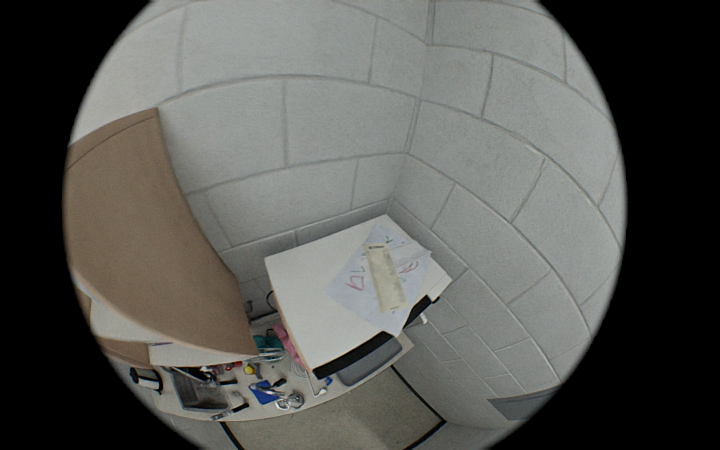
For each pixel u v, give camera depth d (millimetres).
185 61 98
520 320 207
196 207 265
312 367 209
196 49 97
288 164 346
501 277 297
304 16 150
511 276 266
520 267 242
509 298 263
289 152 328
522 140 197
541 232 187
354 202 548
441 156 418
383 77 316
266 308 695
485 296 344
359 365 596
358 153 431
